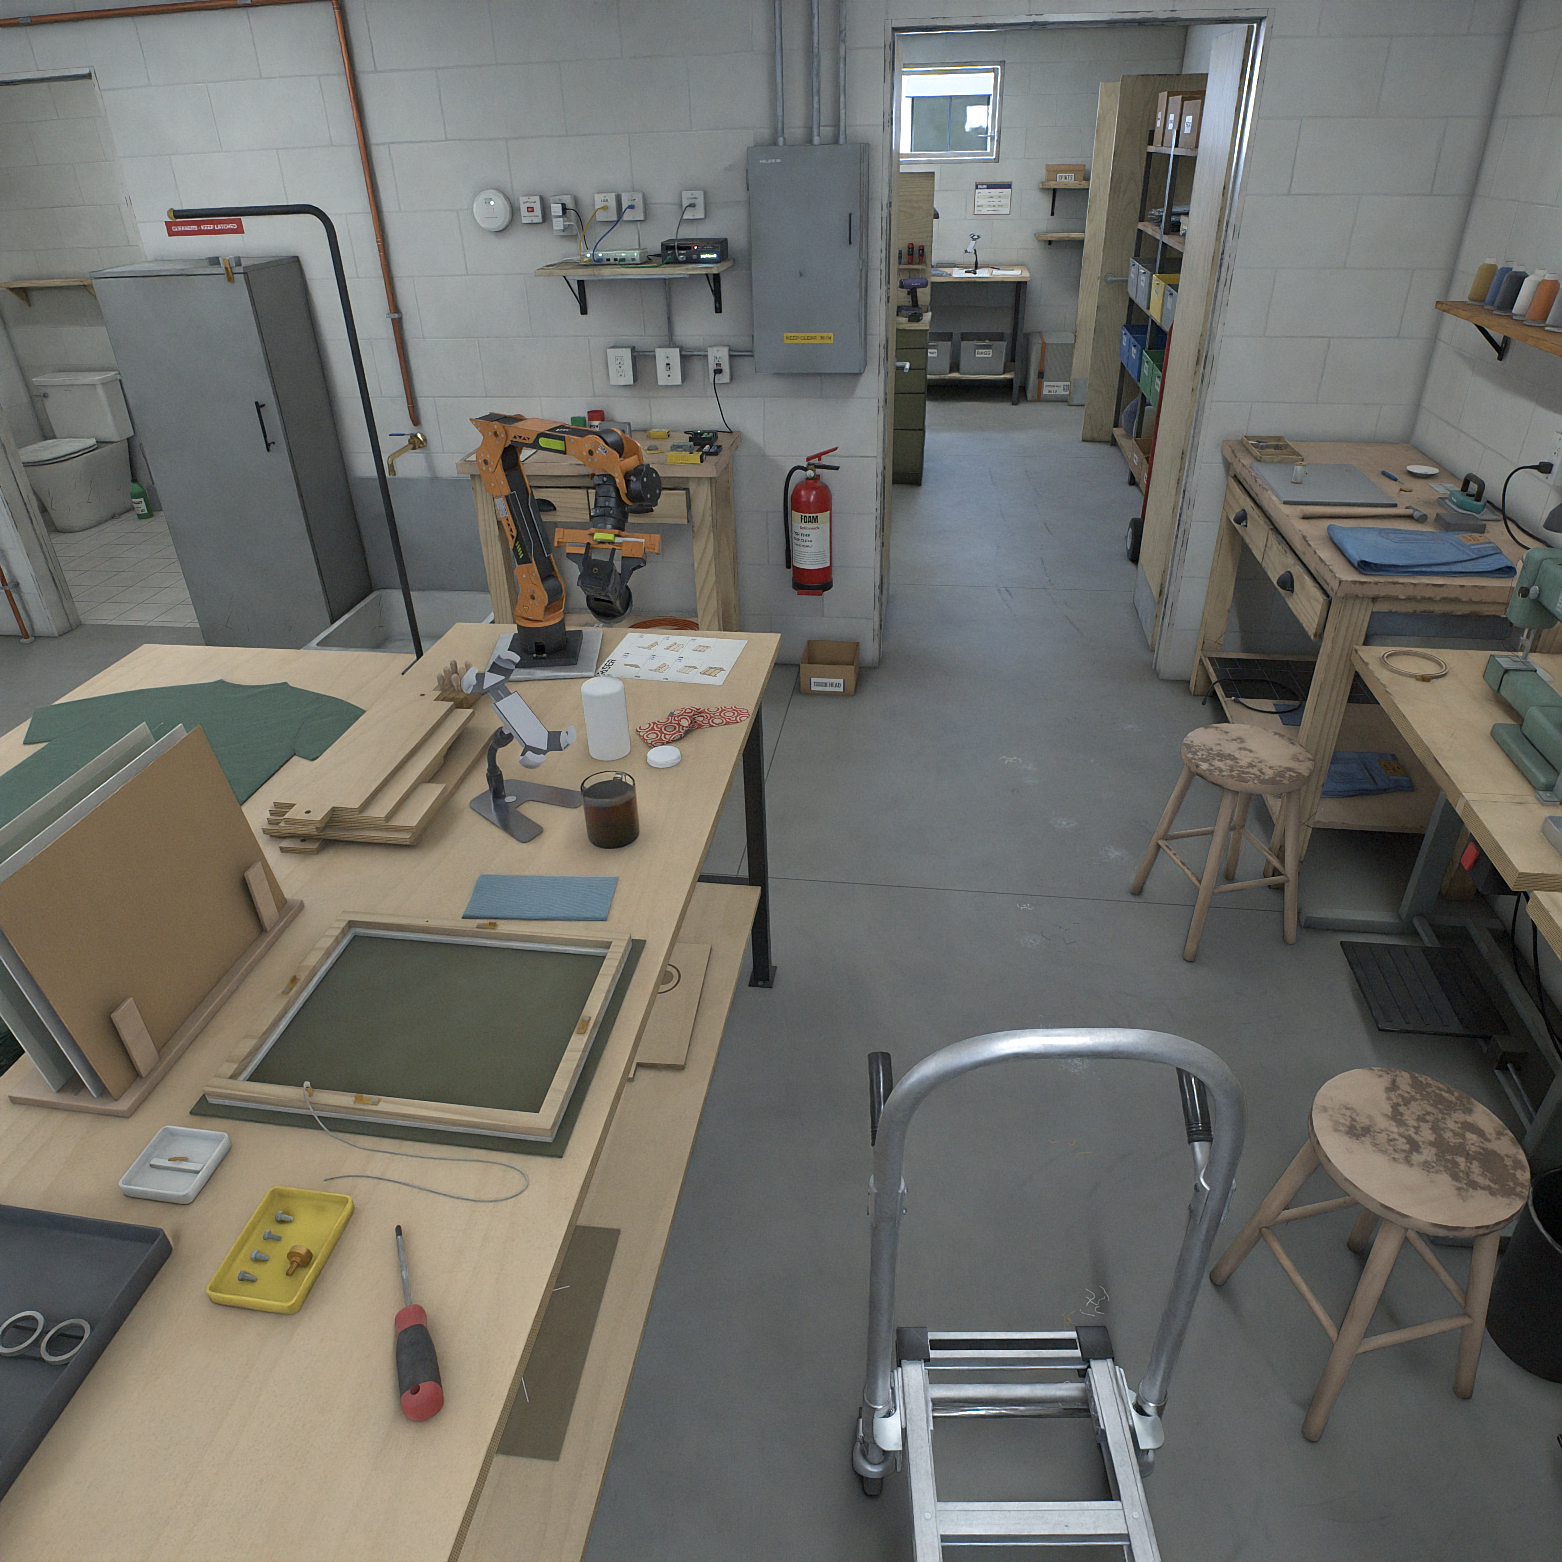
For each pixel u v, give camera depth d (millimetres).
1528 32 2793
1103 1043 1099
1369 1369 1775
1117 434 6728
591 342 3694
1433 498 2936
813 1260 1989
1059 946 2733
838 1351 1836
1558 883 1702
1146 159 6091
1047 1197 2092
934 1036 2475
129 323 3542
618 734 1788
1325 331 3338
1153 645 4212
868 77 3170
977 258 8187
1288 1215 1815
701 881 2541
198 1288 982
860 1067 2399
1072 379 7869
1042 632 4419
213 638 4148
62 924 1112
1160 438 4227
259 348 3523
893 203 3661
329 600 4012
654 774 1763
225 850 1356
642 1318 1582
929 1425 1457
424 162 3470
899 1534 1587
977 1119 2263
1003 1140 2214
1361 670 2395
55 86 5301
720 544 3897
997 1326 1867
